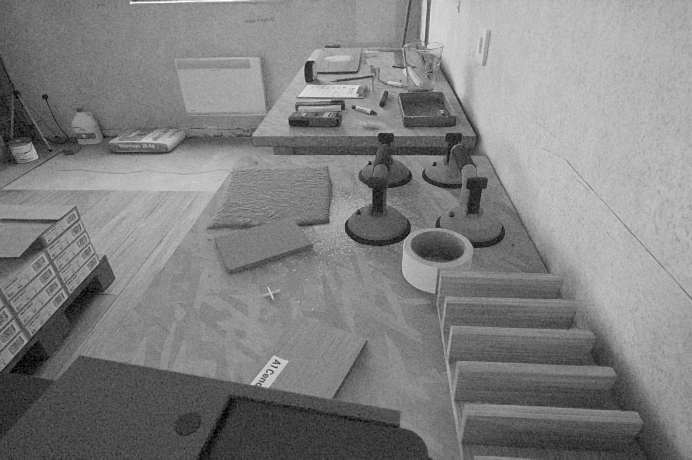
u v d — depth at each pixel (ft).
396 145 3.535
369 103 4.297
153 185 9.302
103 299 6.110
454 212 2.381
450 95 4.456
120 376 0.786
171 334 1.779
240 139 11.596
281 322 1.819
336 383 1.514
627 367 1.409
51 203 8.661
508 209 2.565
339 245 2.295
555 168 2.009
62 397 0.751
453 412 1.426
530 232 2.326
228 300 1.948
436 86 4.780
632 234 1.390
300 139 3.569
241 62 10.372
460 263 1.879
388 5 9.677
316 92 4.656
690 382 1.126
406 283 2.012
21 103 10.748
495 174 2.977
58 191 9.119
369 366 1.609
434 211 2.571
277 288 2.009
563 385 1.351
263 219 2.536
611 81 1.534
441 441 1.353
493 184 2.849
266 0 9.774
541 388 1.367
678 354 1.173
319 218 2.527
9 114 11.865
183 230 7.632
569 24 1.884
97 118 11.735
